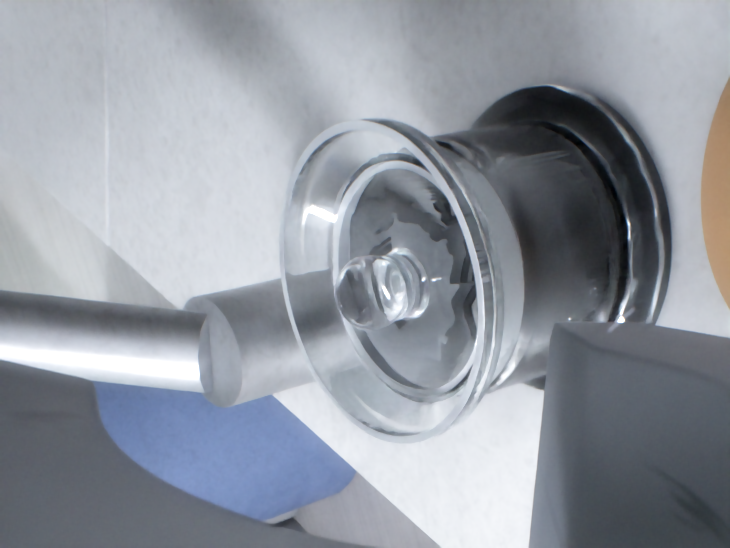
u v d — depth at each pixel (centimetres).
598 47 36.3
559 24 37.2
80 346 42.3
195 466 202.6
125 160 60.6
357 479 236.5
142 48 55.9
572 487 12.6
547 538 14.3
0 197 322.0
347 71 45.4
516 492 46.0
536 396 43.3
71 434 8.5
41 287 322.7
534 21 37.9
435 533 51.0
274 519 252.7
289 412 214.8
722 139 28.2
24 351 42.8
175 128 56.0
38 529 6.9
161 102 56.2
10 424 8.9
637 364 11.0
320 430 55.3
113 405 194.3
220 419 205.3
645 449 11.1
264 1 47.8
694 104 34.5
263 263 54.2
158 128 57.2
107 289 293.0
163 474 198.5
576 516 12.6
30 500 7.3
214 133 53.7
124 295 287.2
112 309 42.6
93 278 296.8
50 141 66.2
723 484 10.0
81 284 303.2
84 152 63.7
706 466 10.2
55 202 298.0
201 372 42.4
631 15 35.1
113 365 42.5
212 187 55.3
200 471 203.6
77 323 42.3
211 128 53.7
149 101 57.0
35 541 6.8
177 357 41.9
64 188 66.9
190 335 41.9
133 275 280.1
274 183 51.4
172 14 53.1
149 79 56.3
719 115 28.1
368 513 237.7
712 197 28.9
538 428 43.8
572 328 13.2
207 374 43.2
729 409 9.8
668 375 10.6
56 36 61.6
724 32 33.1
